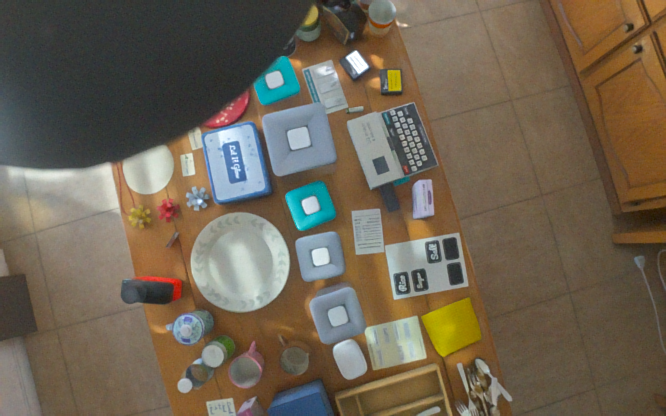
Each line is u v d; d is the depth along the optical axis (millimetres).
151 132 275
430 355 1262
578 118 2086
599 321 2006
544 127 2082
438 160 1308
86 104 243
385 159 1249
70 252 2031
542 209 2049
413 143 1276
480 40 2117
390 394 1247
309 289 1277
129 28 221
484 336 1266
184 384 1055
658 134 1594
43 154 268
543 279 2022
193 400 1250
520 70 2105
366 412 1243
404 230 1291
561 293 2017
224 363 1259
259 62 287
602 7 1691
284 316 1271
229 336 1266
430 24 2123
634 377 1983
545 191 2056
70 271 2023
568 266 2027
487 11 2130
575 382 1982
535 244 2036
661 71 1489
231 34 258
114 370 1986
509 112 2087
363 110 1312
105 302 2012
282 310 1272
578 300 2014
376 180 1244
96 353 1992
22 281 1994
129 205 1297
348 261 1284
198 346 1263
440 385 1221
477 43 2116
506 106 2090
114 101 248
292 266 1283
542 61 2109
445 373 1258
